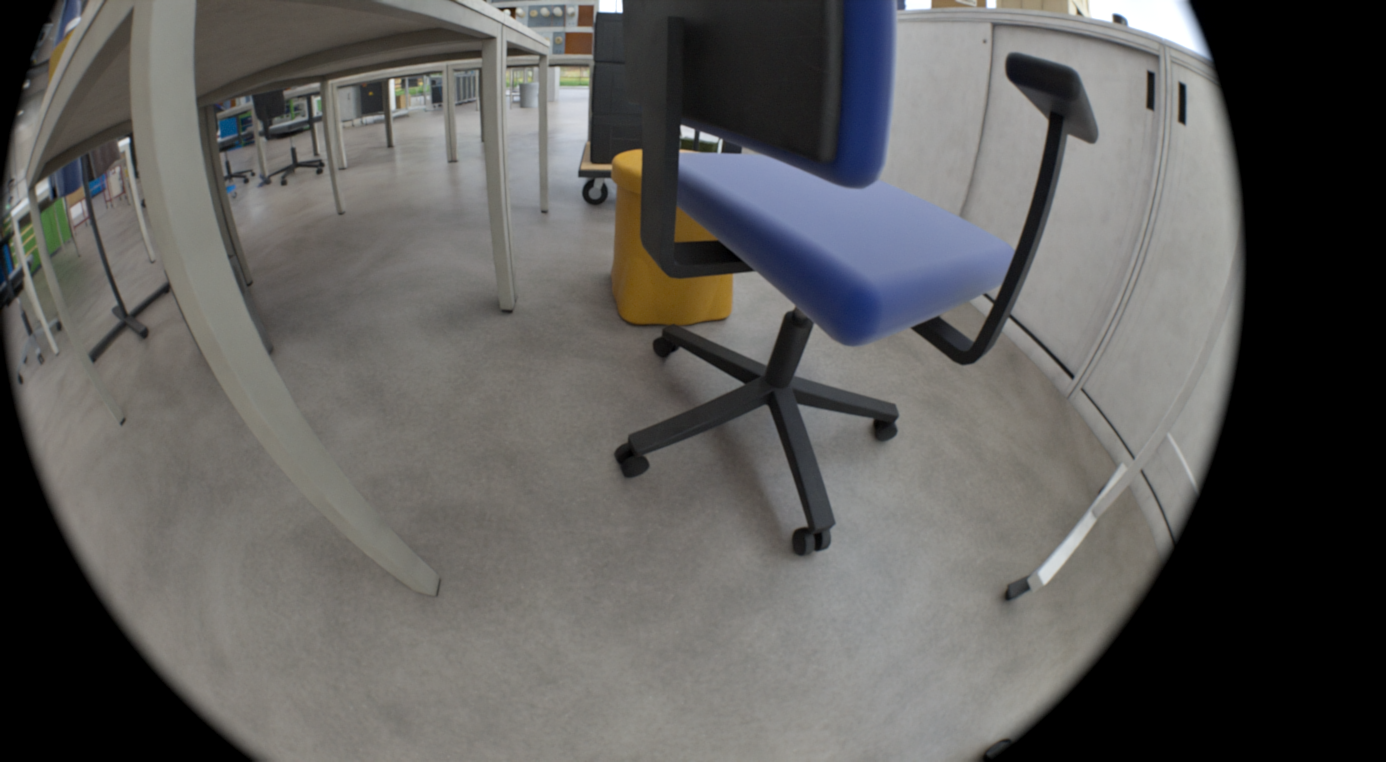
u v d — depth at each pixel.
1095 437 0.400
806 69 0.198
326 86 1.341
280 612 0.225
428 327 0.919
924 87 1.306
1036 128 0.743
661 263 0.413
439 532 0.453
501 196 0.856
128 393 0.380
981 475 0.480
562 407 0.727
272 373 0.181
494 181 0.838
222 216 0.828
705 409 0.610
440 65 2.272
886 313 0.243
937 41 1.146
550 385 0.780
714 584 0.410
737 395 0.625
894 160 1.605
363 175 2.340
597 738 0.192
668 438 0.571
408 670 0.235
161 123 0.081
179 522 0.234
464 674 0.255
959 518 0.413
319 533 0.383
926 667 0.185
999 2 0.754
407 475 0.536
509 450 0.621
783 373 0.607
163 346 0.596
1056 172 0.178
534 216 1.654
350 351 0.795
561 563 0.439
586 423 0.694
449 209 1.710
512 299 0.997
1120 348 0.385
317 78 1.260
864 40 0.169
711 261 0.441
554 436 0.660
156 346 0.581
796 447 0.527
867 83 0.180
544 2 2.633
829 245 0.302
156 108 0.075
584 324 0.981
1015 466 0.463
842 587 0.369
